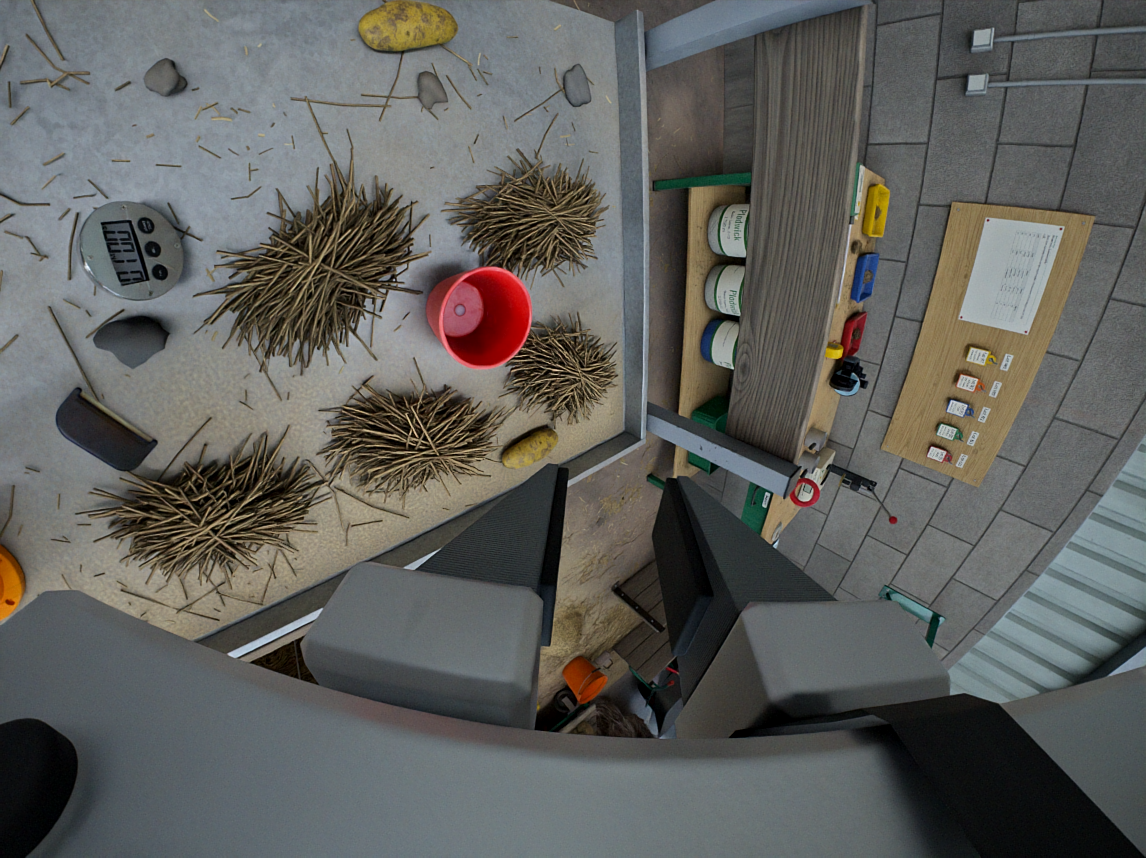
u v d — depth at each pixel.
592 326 0.589
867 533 1.858
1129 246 0.694
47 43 0.131
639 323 0.604
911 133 1.108
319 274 0.293
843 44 0.282
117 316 0.231
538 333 0.530
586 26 0.390
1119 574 1.022
